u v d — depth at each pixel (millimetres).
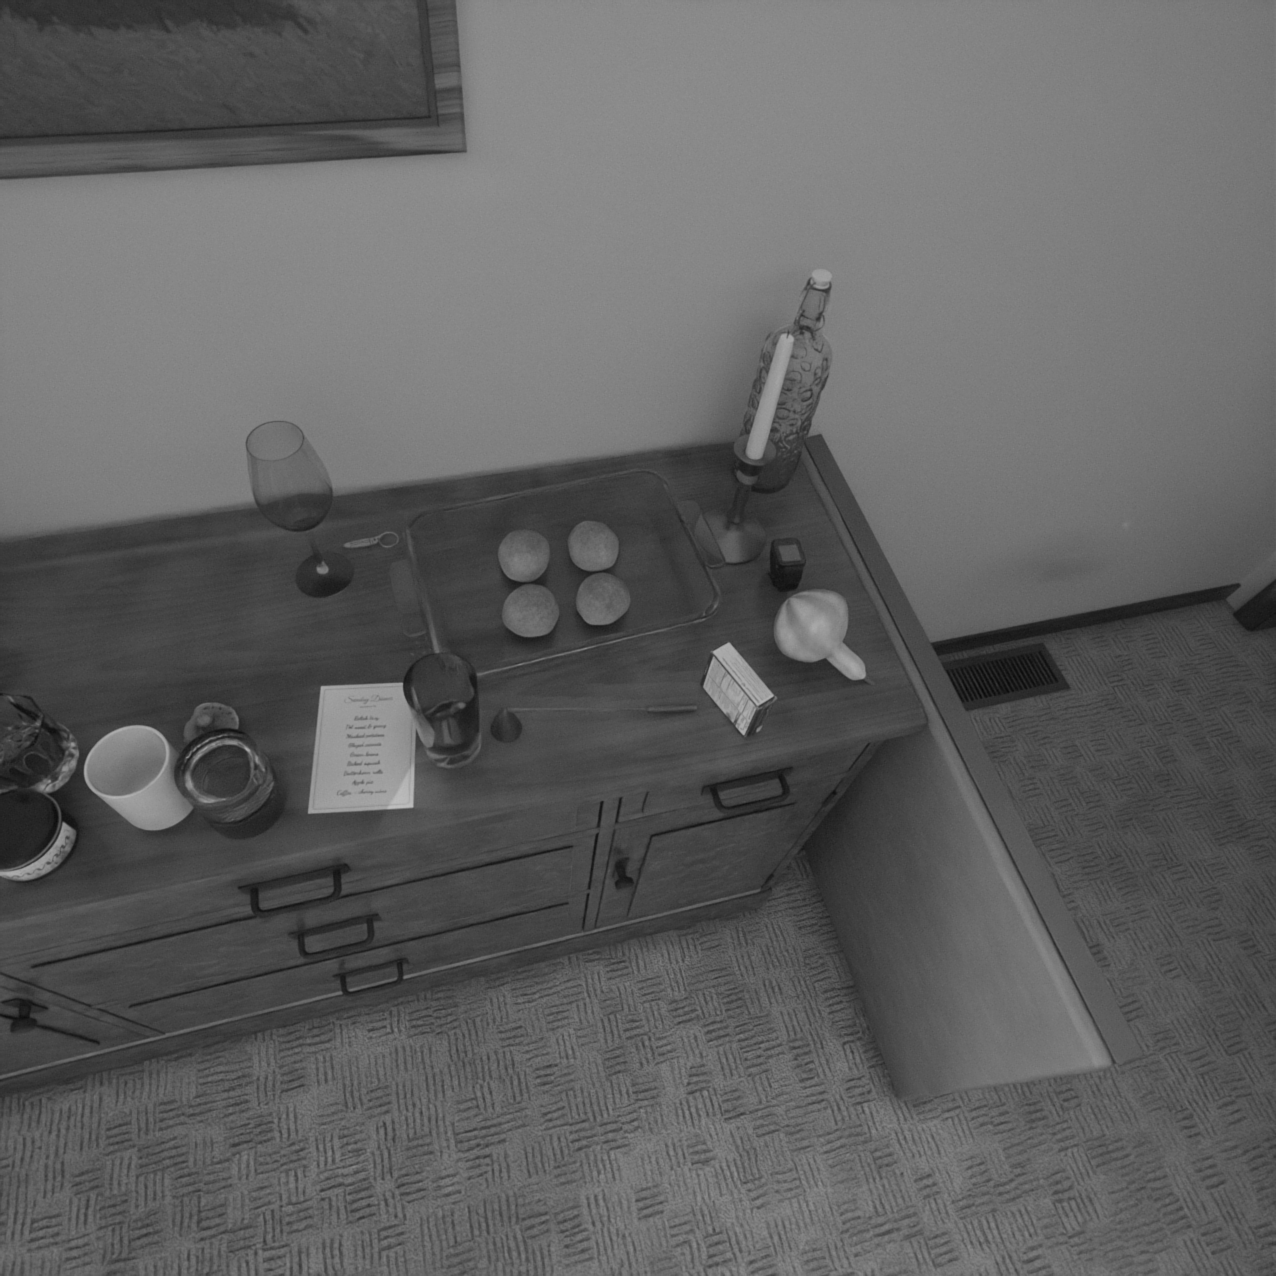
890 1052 1525
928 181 966
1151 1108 1580
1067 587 1974
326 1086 1498
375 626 1009
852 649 1043
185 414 976
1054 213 1049
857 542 1145
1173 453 1595
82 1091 1467
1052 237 1081
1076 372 1321
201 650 974
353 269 880
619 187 879
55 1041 1254
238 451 1040
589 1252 1399
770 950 1682
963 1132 1535
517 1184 1442
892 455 1381
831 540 1134
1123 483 1641
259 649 981
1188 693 2087
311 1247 1375
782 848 1399
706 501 1154
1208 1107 1589
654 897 1437
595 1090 1527
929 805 1065
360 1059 1525
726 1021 1606
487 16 720
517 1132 1483
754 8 768
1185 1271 1449
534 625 985
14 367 876
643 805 1051
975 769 974
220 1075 1495
